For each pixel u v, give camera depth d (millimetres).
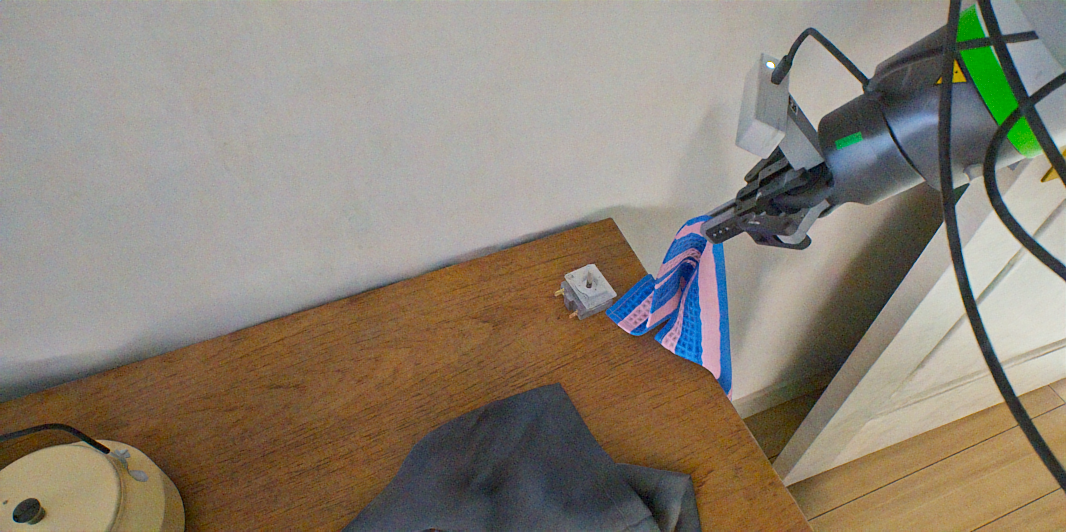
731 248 981
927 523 1410
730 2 637
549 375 657
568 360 668
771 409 1570
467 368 662
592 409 635
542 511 547
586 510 549
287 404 638
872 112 458
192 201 576
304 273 690
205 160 551
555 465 584
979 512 1423
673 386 650
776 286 1132
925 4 745
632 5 597
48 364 650
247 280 667
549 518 541
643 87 676
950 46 324
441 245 737
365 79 552
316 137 575
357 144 596
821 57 745
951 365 1209
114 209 553
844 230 1074
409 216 686
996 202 293
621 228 840
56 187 520
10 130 476
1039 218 830
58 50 450
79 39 449
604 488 570
